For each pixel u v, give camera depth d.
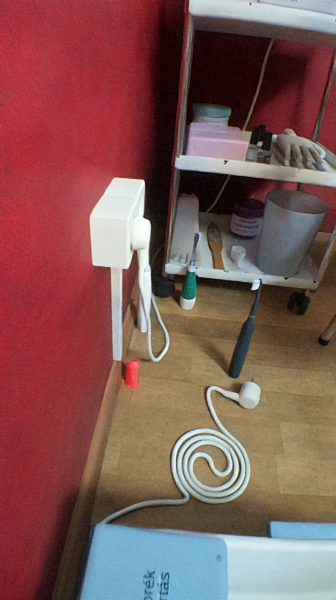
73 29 0.229
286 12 0.478
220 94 0.915
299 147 0.745
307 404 0.613
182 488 0.474
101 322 0.468
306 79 0.863
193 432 0.550
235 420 0.579
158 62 0.793
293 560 0.278
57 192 0.248
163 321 0.777
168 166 1.054
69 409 0.348
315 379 0.663
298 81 0.869
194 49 0.853
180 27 0.824
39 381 0.253
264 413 0.594
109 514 0.443
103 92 0.337
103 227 0.348
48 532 0.303
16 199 0.186
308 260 0.866
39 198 0.217
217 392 0.626
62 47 0.216
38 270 0.229
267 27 0.539
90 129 0.310
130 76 0.468
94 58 0.290
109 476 0.488
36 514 0.266
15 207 0.186
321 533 0.284
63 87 0.230
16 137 0.176
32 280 0.221
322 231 1.127
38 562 0.276
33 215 0.211
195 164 0.644
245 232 0.942
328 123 0.923
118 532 0.263
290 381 0.656
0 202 0.169
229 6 0.483
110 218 0.343
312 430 0.568
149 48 0.615
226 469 0.502
